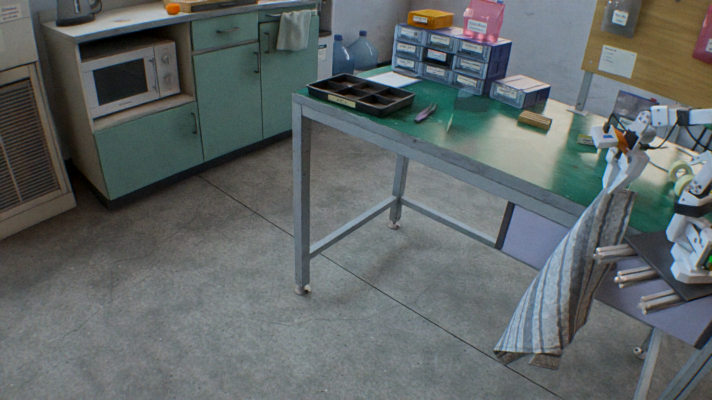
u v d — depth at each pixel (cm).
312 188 224.6
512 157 94.5
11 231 174.2
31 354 124.9
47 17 176.0
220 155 228.9
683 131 283.7
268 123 246.6
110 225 187.6
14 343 127.3
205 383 125.7
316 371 133.0
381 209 182.6
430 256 184.2
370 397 126.1
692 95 101.4
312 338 144.1
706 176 54.3
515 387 130.3
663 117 59.0
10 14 140.1
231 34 202.9
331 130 287.4
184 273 165.7
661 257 62.1
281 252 180.7
